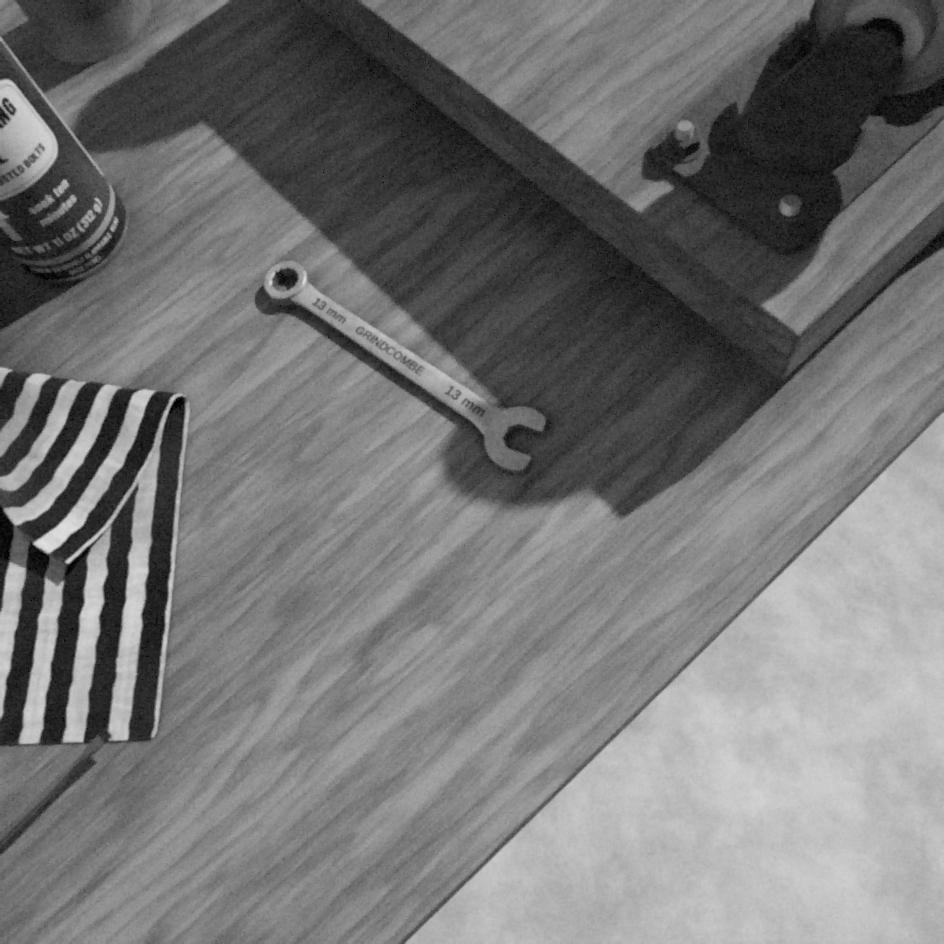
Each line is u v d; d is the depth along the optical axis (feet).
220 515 1.392
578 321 1.435
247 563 1.354
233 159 1.675
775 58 1.196
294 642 1.296
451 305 1.481
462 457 1.372
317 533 1.357
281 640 1.300
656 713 3.511
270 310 1.529
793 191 1.168
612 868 3.320
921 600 3.531
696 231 1.182
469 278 1.496
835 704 3.429
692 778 3.401
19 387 1.505
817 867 3.225
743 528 1.267
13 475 1.458
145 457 1.440
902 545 3.625
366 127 1.659
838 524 3.696
